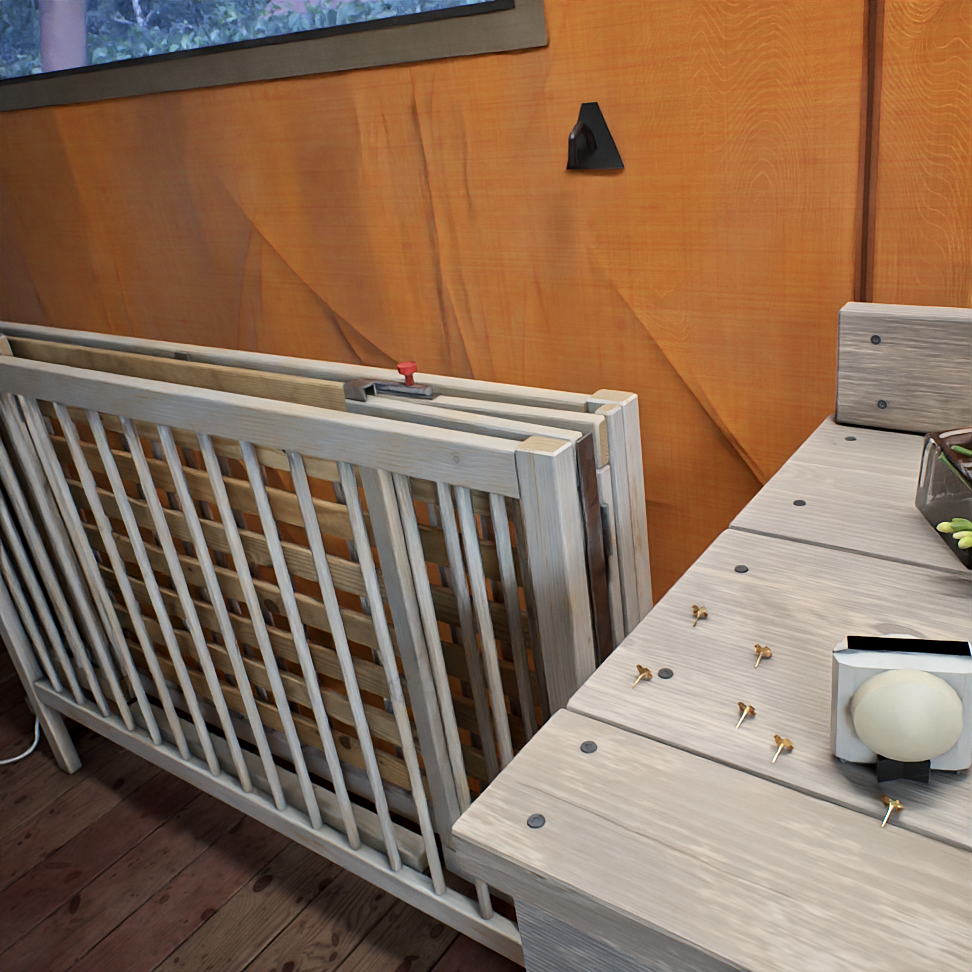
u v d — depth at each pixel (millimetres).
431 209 1011
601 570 810
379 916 1403
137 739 1502
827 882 350
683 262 865
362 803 1617
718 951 331
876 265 768
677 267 871
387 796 1336
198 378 1128
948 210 720
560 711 455
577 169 885
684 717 441
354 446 865
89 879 1540
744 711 434
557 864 373
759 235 814
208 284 1292
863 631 483
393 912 1407
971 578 513
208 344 1351
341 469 898
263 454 1118
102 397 1094
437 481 820
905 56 692
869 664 371
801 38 726
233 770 1393
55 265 1506
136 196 1301
